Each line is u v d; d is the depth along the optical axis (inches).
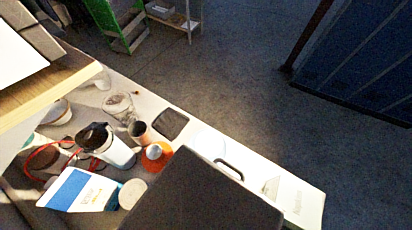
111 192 18.52
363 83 62.47
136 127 25.36
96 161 23.74
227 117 71.36
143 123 24.90
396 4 45.59
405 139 64.32
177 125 27.69
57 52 9.85
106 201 18.11
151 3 105.88
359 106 69.54
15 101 8.96
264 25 111.56
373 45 53.63
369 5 48.24
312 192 17.38
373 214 51.33
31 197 20.76
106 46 102.11
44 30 8.99
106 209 18.56
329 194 54.17
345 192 54.50
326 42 59.35
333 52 60.37
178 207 9.28
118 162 20.40
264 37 103.94
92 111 29.93
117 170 23.92
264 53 95.17
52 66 10.51
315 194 17.28
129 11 98.89
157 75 86.91
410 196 53.94
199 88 81.09
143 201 9.49
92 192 15.53
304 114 71.38
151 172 23.66
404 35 48.79
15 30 8.45
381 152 61.68
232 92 79.21
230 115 71.90
